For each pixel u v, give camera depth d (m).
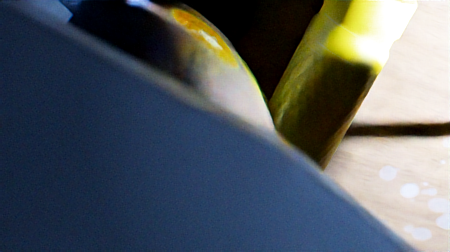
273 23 0.306
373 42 0.284
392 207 0.353
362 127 0.333
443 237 0.365
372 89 0.326
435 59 0.324
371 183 0.346
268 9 0.304
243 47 0.309
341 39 0.282
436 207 0.357
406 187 0.349
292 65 0.294
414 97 0.330
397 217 0.356
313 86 0.287
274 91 0.303
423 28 0.317
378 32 0.282
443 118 0.337
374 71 0.291
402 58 0.321
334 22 0.283
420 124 0.336
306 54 0.288
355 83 0.289
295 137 0.293
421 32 0.318
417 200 0.353
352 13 0.279
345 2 0.279
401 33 0.291
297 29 0.309
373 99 0.328
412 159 0.343
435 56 0.323
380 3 0.277
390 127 0.335
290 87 0.292
